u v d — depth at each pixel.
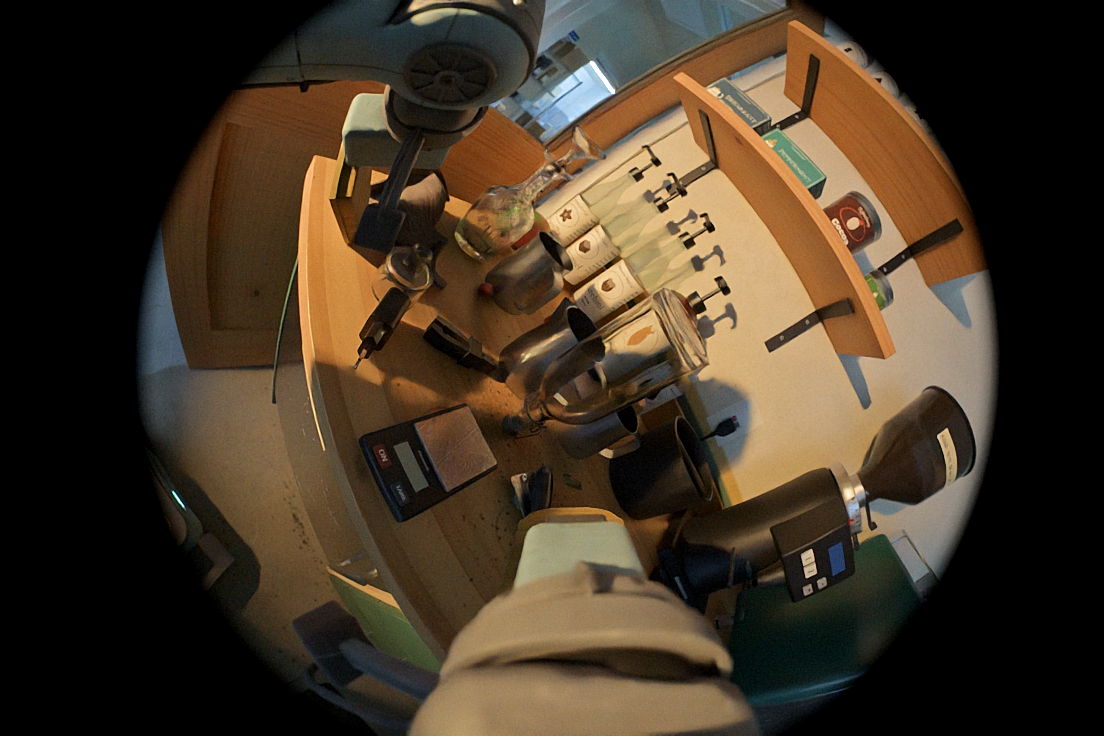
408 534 0.200
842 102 0.275
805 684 0.180
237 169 0.238
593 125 0.584
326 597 0.546
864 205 0.288
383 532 0.184
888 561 0.269
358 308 0.259
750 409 0.578
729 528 0.433
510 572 0.165
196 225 0.236
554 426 0.428
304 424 0.399
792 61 0.303
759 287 0.555
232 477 0.487
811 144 0.430
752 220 0.543
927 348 0.340
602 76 5.997
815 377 0.504
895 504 0.375
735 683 0.263
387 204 0.136
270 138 0.245
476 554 0.237
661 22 1.817
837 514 0.281
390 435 0.220
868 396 0.434
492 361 0.355
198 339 0.418
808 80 0.308
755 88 0.463
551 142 0.621
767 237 0.532
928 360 0.340
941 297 0.305
